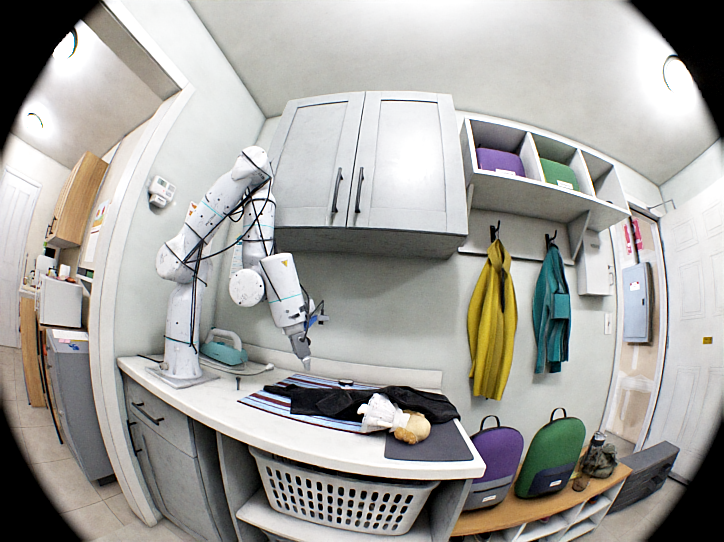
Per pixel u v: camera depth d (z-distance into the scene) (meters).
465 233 0.683
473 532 0.412
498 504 0.519
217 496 0.462
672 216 0.603
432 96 0.793
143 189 0.589
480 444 0.577
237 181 0.598
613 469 0.385
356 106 0.827
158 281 0.733
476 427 0.852
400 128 0.787
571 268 0.897
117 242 0.505
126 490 0.323
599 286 0.786
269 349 1.020
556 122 0.927
